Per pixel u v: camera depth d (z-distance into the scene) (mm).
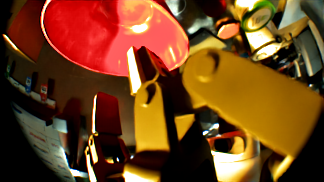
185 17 277
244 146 67
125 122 420
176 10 252
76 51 178
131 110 471
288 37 1652
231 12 247
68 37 143
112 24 263
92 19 203
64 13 100
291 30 1295
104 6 205
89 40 215
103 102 64
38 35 130
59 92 263
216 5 213
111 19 251
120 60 287
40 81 191
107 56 267
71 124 220
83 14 165
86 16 178
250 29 205
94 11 195
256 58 242
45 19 53
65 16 108
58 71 295
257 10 142
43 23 52
